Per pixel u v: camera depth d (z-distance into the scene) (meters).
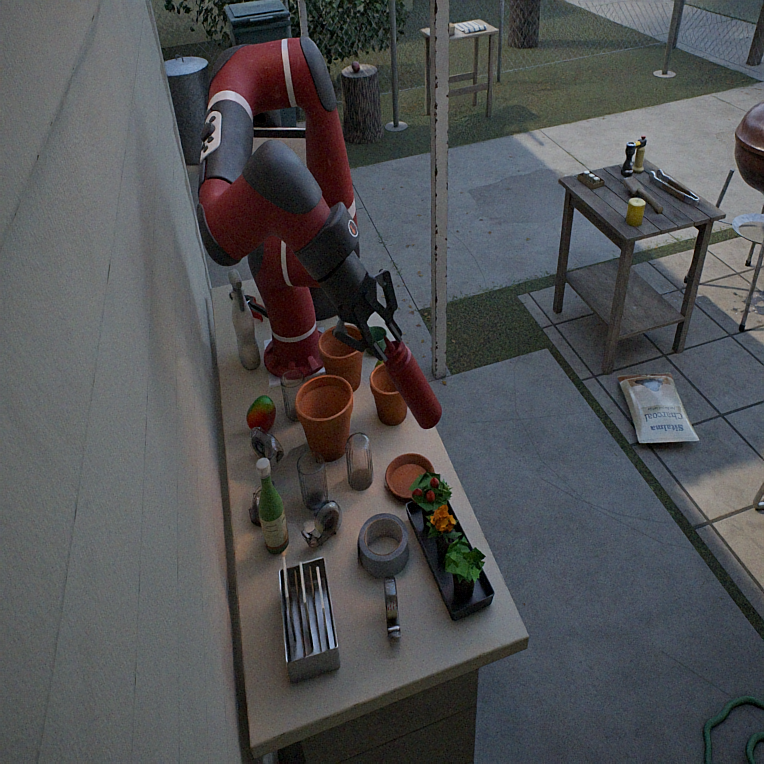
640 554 2.298
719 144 4.900
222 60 1.195
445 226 2.681
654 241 3.897
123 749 0.475
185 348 1.319
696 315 3.325
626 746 1.840
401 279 3.755
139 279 0.907
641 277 3.268
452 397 2.967
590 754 1.830
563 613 2.148
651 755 1.820
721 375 2.976
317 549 1.354
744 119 3.029
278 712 1.114
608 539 2.352
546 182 4.595
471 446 2.731
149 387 0.857
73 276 0.568
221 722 0.953
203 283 2.170
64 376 0.490
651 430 2.654
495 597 1.249
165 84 2.016
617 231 2.679
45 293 0.486
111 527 0.552
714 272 3.610
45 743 0.362
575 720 1.899
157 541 0.731
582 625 2.114
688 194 2.842
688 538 2.337
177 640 0.730
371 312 1.039
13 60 0.510
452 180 4.720
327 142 1.295
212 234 0.949
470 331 3.339
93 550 0.497
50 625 0.379
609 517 2.423
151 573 0.678
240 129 1.099
